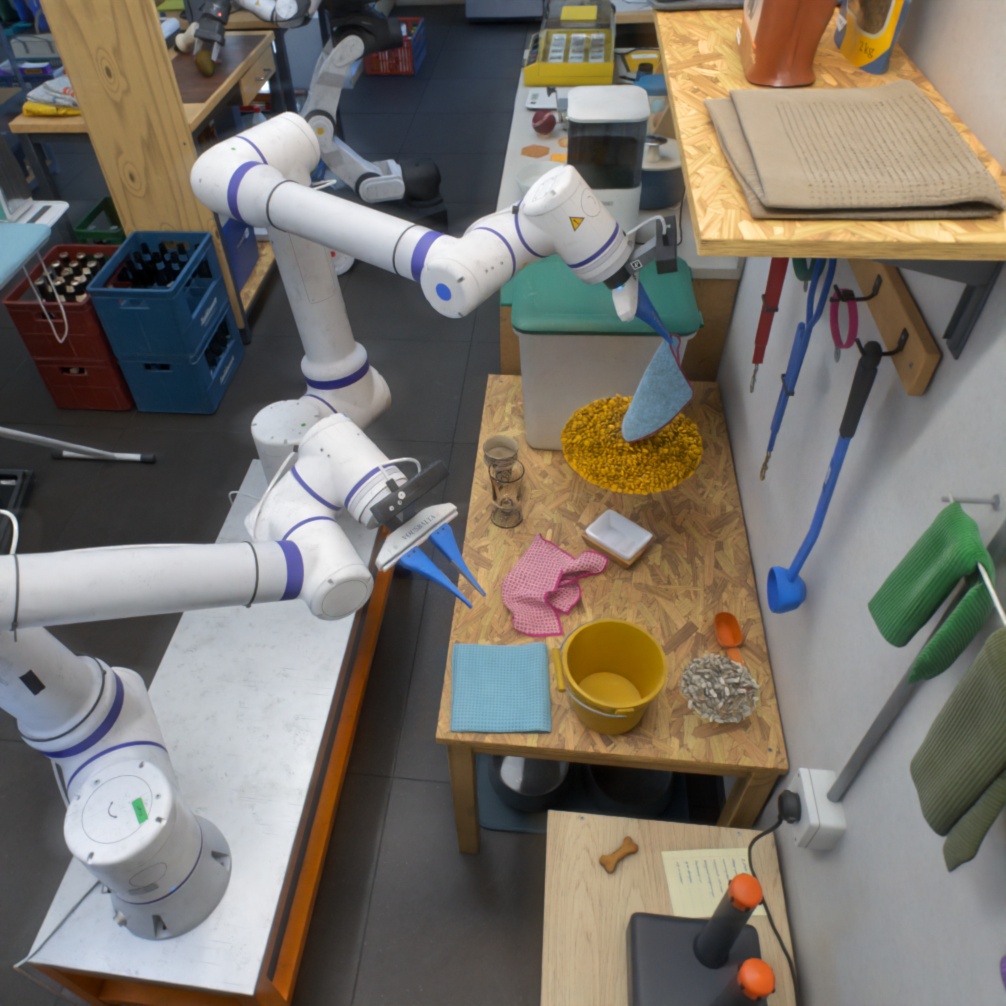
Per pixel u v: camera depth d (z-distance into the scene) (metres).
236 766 1.527
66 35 2.470
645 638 1.382
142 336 2.734
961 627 0.727
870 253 0.704
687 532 1.719
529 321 1.645
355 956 1.668
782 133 0.814
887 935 0.953
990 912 0.743
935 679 0.868
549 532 1.738
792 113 0.850
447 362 3.126
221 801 1.479
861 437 1.110
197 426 2.923
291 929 1.522
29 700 1.152
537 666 1.483
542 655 1.499
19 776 1.989
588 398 1.784
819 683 1.228
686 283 1.718
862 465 1.101
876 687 1.019
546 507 1.791
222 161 1.445
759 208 0.727
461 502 2.585
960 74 0.879
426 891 1.752
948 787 0.699
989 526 0.777
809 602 1.293
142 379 2.874
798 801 1.144
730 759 1.356
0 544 2.484
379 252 1.301
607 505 1.786
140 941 1.318
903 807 0.928
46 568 0.920
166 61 2.489
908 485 0.957
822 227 0.716
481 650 1.524
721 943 1.093
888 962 0.947
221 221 3.062
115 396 2.949
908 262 0.788
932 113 0.810
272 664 1.684
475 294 1.212
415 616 2.275
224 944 1.308
